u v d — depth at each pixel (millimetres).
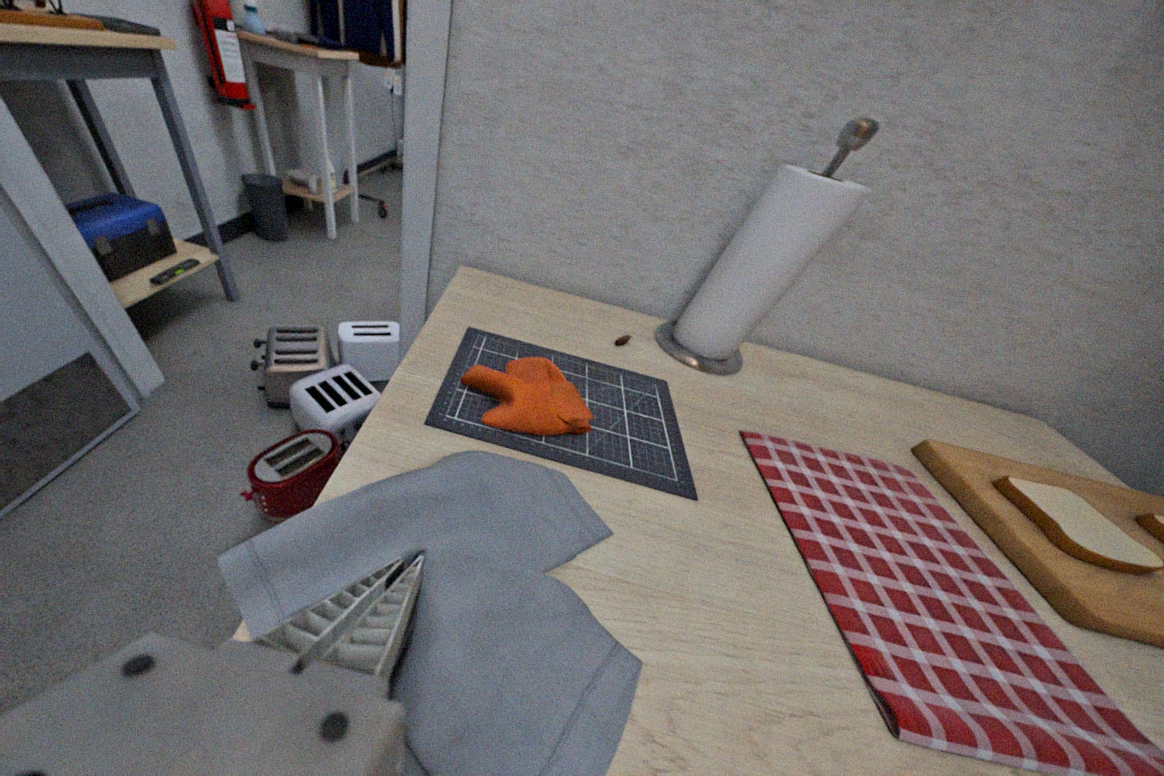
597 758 220
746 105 464
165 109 1245
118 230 1303
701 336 549
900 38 405
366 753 77
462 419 394
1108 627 342
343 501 270
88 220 1242
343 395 1194
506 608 227
